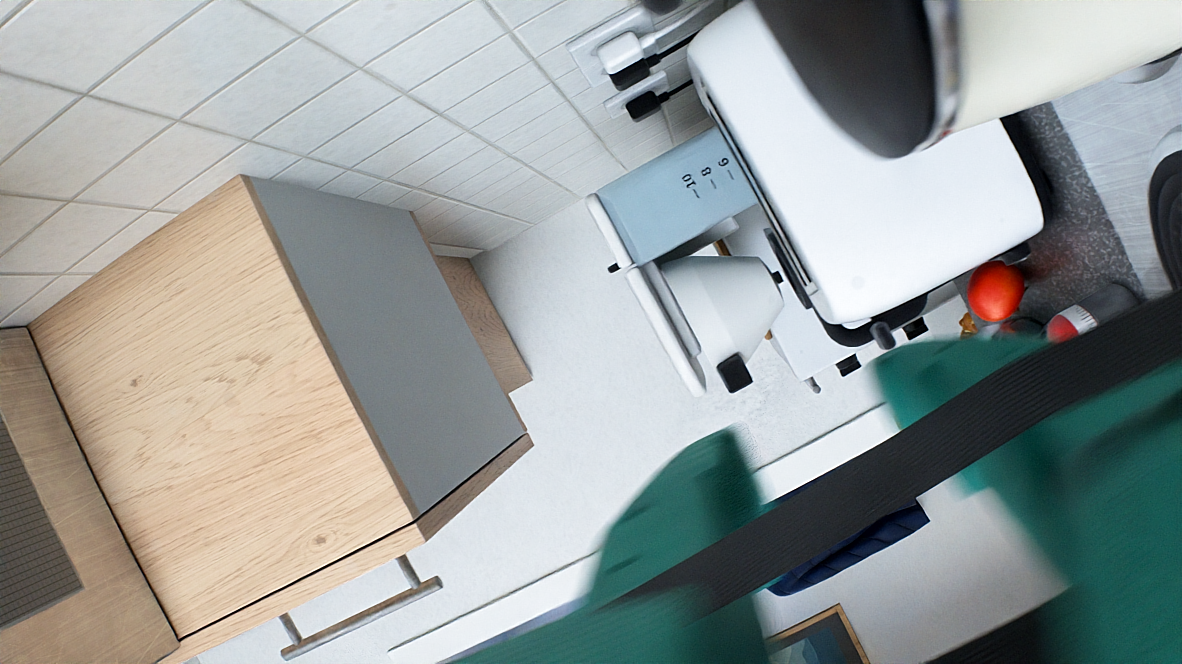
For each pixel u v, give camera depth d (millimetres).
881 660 3506
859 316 687
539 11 724
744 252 1209
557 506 1806
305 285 734
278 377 714
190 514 730
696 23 988
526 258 1787
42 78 420
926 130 143
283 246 728
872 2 118
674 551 74
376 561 716
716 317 950
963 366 80
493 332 1670
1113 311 592
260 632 1893
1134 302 589
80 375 735
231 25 487
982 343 83
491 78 825
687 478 89
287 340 712
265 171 739
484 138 1007
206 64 513
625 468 1788
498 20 699
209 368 721
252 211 710
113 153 548
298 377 713
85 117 484
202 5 450
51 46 399
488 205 1368
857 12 123
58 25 387
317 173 818
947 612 3469
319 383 711
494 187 1272
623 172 1716
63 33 396
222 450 723
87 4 387
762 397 1754
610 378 1782
